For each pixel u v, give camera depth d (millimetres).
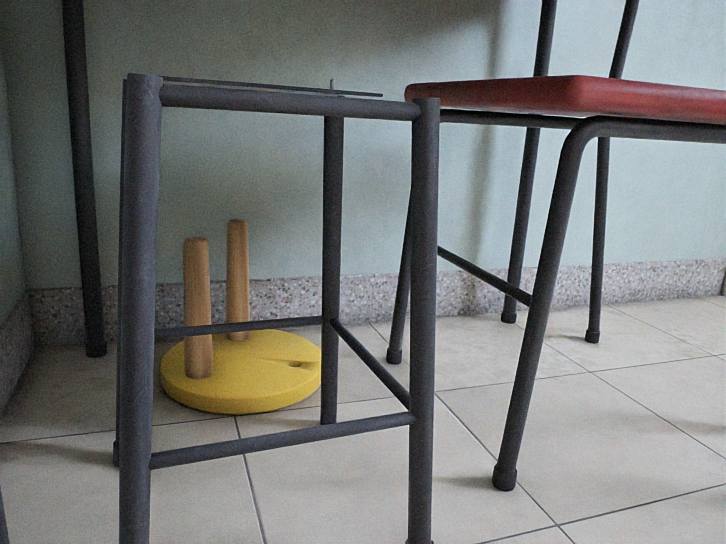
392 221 1089
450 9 1012
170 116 907
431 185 431
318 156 1006
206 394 756
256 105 371
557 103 527
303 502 601
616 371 967
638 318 1241
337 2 945
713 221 1378
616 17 1130
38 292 909
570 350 1045
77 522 551
